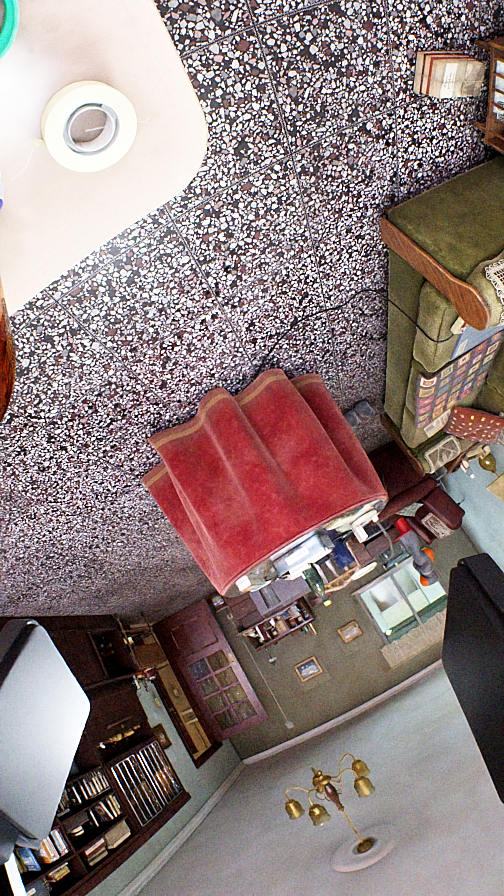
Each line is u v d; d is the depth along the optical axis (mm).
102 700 3448
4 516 1827
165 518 2791
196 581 4854
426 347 1599
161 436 1828
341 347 2063
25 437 1483
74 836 2190
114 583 3458
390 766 2916
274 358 1869
